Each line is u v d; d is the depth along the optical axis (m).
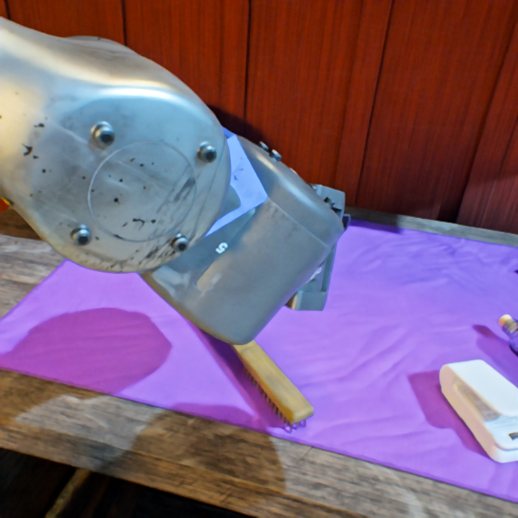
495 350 0.666
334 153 0.951
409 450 0.539
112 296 0.706
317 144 0.951
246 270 0.228
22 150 0.165
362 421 0.564
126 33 0.942
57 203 0.175
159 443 0.531
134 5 0.916
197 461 0.517
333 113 0.918
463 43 0.822
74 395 0.574
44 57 0.166
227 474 0.508
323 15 0.851
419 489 0.508
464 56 0.830
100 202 0.179
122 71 0.174
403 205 0.966
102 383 0.585
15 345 0.625
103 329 0.654
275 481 0.505
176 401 0.570
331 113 0.919
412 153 0.918
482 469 0.527
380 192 0.965
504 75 0.822
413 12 0.819
